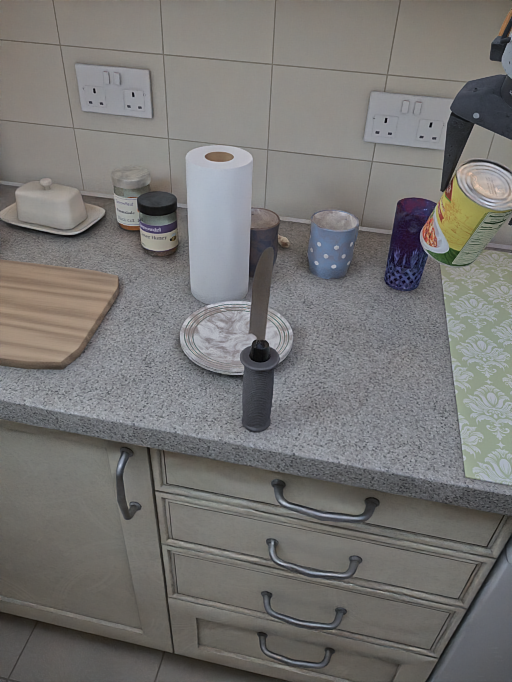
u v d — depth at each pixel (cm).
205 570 93.5
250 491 77.5
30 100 108.9
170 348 79.1
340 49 92.5
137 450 76.7
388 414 70.5
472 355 80.3
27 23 100.1
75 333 78.4
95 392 71.4
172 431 66.8
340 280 95.6
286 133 102.7
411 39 89.5
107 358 76.8
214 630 108.4
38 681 125.7
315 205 110.2
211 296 86.9
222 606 100.0
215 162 75.9
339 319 86.4
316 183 107.4
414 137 97.8
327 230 89.4
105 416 68.2
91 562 101.5
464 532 73.5
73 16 97.8
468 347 81.8
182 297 89.5
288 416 69.5
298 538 82.2
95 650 131.4
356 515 71.2
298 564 86.5
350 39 91.3
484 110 50.5
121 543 95.0
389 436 67.5
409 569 81.3
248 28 93.3
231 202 77.4
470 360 79.4
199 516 83.9
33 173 118.8
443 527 73.7
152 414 68.8
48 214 103.3
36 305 83.3
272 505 78.6
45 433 78.7
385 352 80.4
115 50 99.9
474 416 70.5
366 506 72.5
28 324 79.6
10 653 130.1
